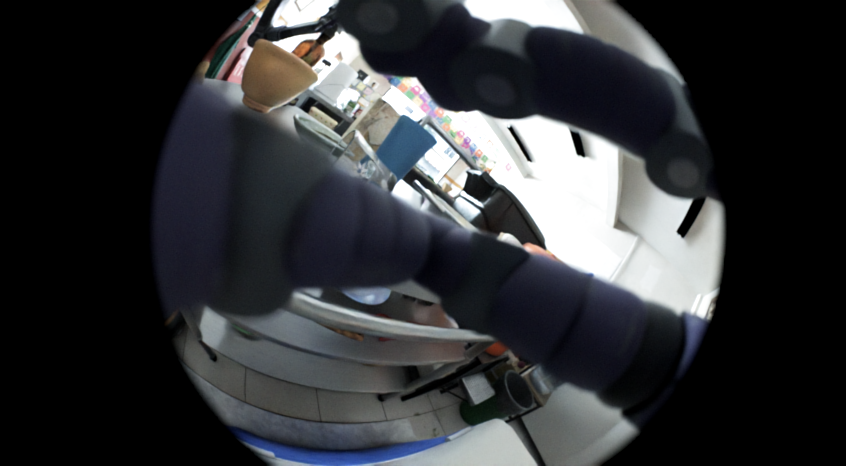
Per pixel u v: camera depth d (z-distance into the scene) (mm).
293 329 210
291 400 291
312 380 330
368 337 325
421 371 751
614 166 1446
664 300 982
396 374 582
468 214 1152
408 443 166
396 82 4165
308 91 896
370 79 4169
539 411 745
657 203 1086
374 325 79
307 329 234
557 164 3026
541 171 3872
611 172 1577
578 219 3081
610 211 2170
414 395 621
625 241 2093
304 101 936
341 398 465
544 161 3372
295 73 95
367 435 176
